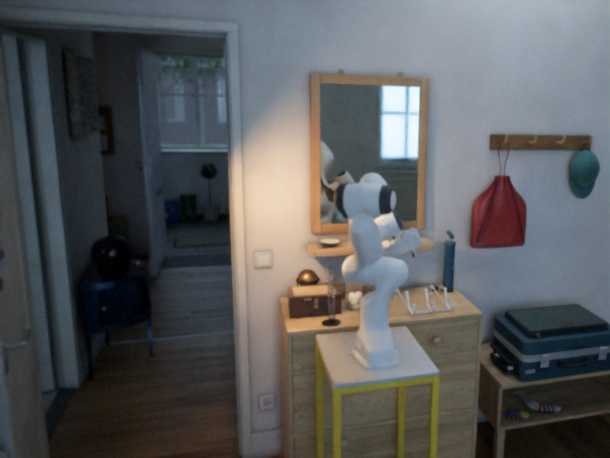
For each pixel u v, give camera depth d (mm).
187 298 5191
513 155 3114
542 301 3367
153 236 5598
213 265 6161
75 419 3264
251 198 2722
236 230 2714
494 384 2875
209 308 4975
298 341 2465
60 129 3441
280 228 2794
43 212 3356
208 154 8262
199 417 3329
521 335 2856
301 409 2534
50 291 3453
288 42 2633
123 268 3693
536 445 3177
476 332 2739
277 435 2990
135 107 6123
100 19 2368
